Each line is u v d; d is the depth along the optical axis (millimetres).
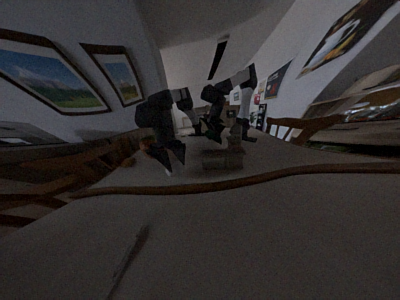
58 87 1105
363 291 106
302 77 1315
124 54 917
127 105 1187
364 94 1245
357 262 117
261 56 1991
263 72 1966
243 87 429
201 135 746
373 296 105
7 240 215
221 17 986
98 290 120
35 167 398
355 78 1144
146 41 875
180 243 136
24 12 896
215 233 146
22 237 211
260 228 138
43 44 949
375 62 1096
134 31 855
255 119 2846
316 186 194
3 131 1168
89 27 876
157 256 126
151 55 920
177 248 130
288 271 107
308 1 1424
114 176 359
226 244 127
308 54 1321
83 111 1229
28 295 140
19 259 178
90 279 129
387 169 226
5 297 147
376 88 946
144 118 187
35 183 1175
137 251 135
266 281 102
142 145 384
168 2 849
